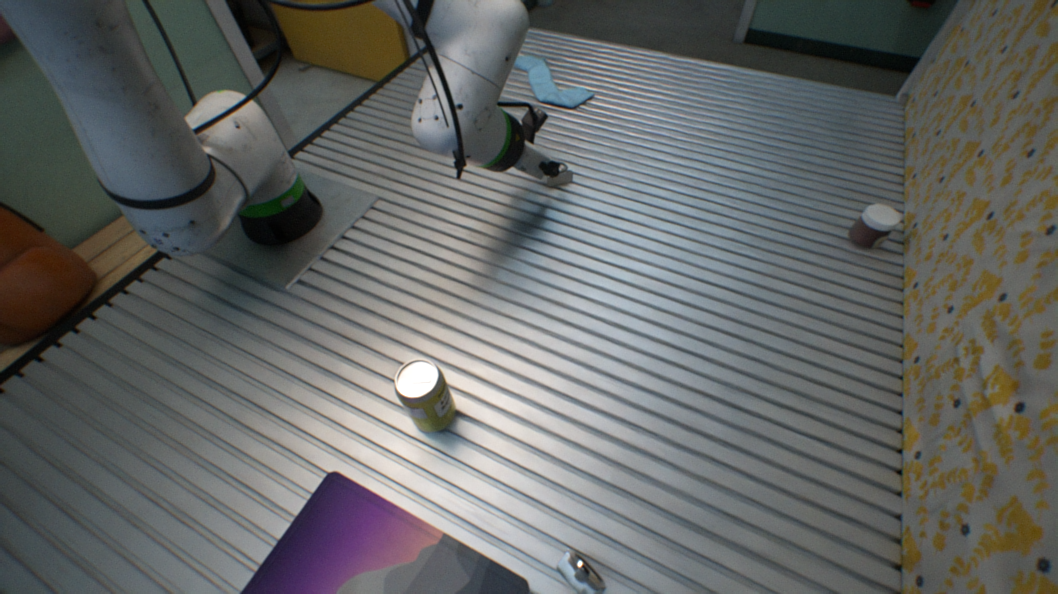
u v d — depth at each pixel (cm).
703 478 62.1
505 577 55.1
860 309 77.4
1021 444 44.9
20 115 130.6
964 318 60.6
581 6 366.3
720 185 98.4
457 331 77.8
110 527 59.6
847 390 68.7
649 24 343.9
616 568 55.5
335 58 303.0
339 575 55.7
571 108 116.6
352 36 282.1
